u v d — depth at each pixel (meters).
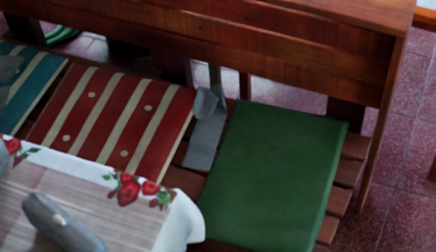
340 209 1.663
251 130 1.806
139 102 1.834
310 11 1.450
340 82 1.687
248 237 1.604
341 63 1.627
